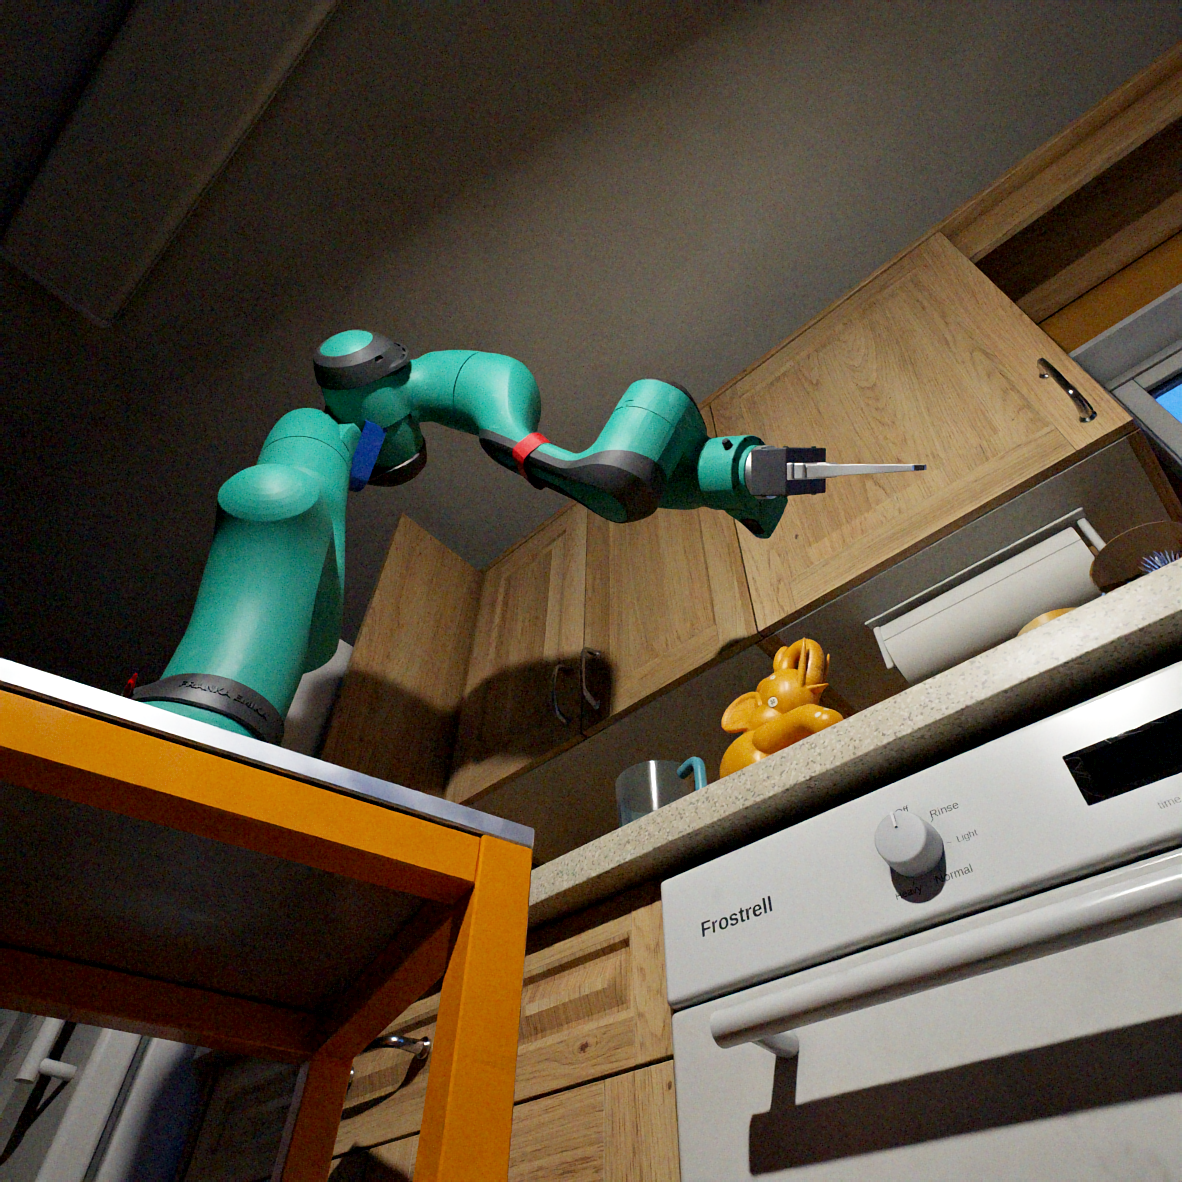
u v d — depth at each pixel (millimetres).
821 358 1583
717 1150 522
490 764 1562
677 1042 589
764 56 1583
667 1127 568
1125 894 394
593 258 1851
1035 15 1533
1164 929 425
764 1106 518
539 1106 656
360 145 1699
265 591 725
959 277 1413
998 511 1078
